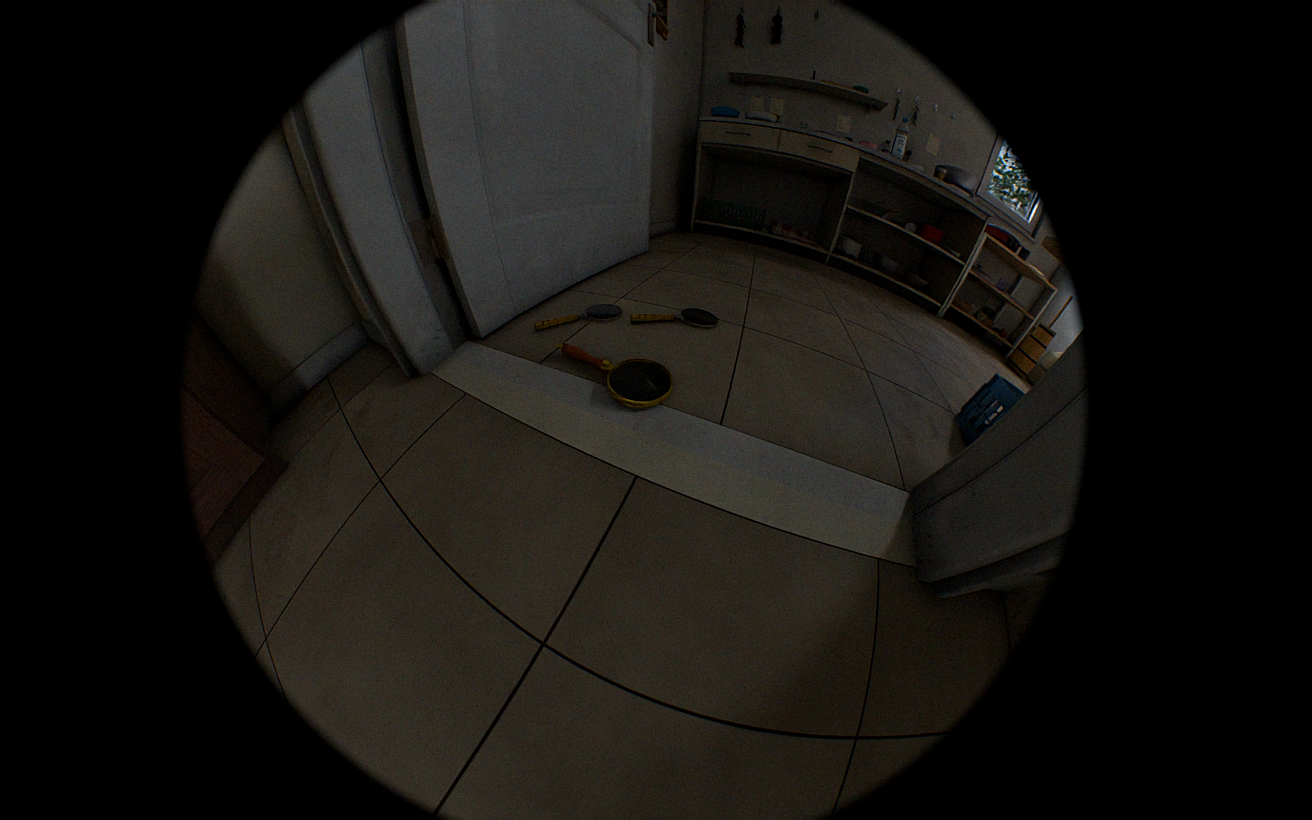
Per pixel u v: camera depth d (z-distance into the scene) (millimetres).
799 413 350
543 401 363
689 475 281
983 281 680
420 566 187
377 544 191
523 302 553
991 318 901
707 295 664
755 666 139
